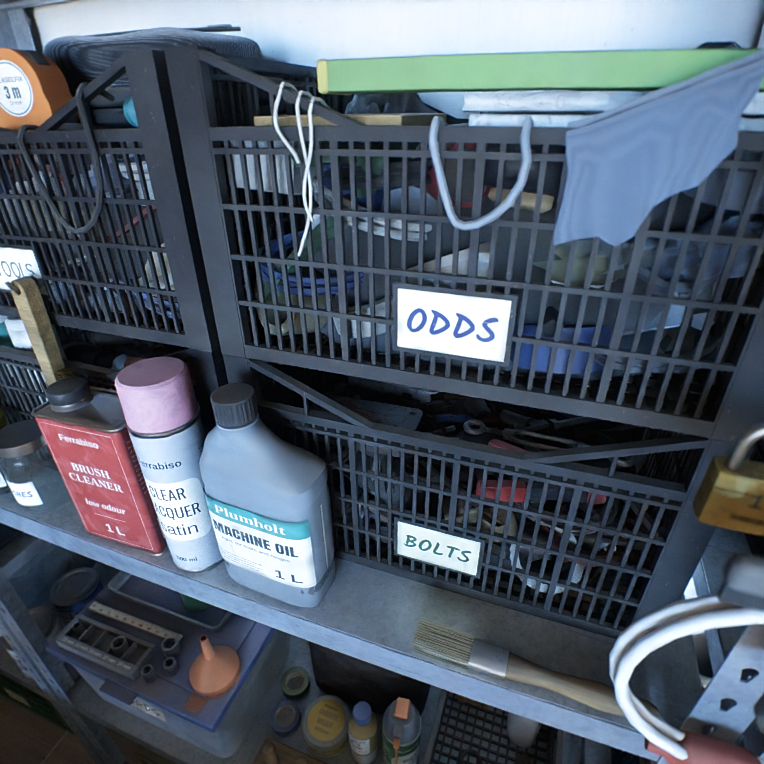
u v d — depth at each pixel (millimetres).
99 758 1116
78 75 477
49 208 434
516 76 294
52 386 478
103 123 483
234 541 454
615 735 384
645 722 320
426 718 932
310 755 878
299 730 915
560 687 395
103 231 424
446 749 885
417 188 379
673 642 437
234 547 459
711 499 230
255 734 909
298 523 409
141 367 431
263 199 354
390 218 326
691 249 295
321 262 362
